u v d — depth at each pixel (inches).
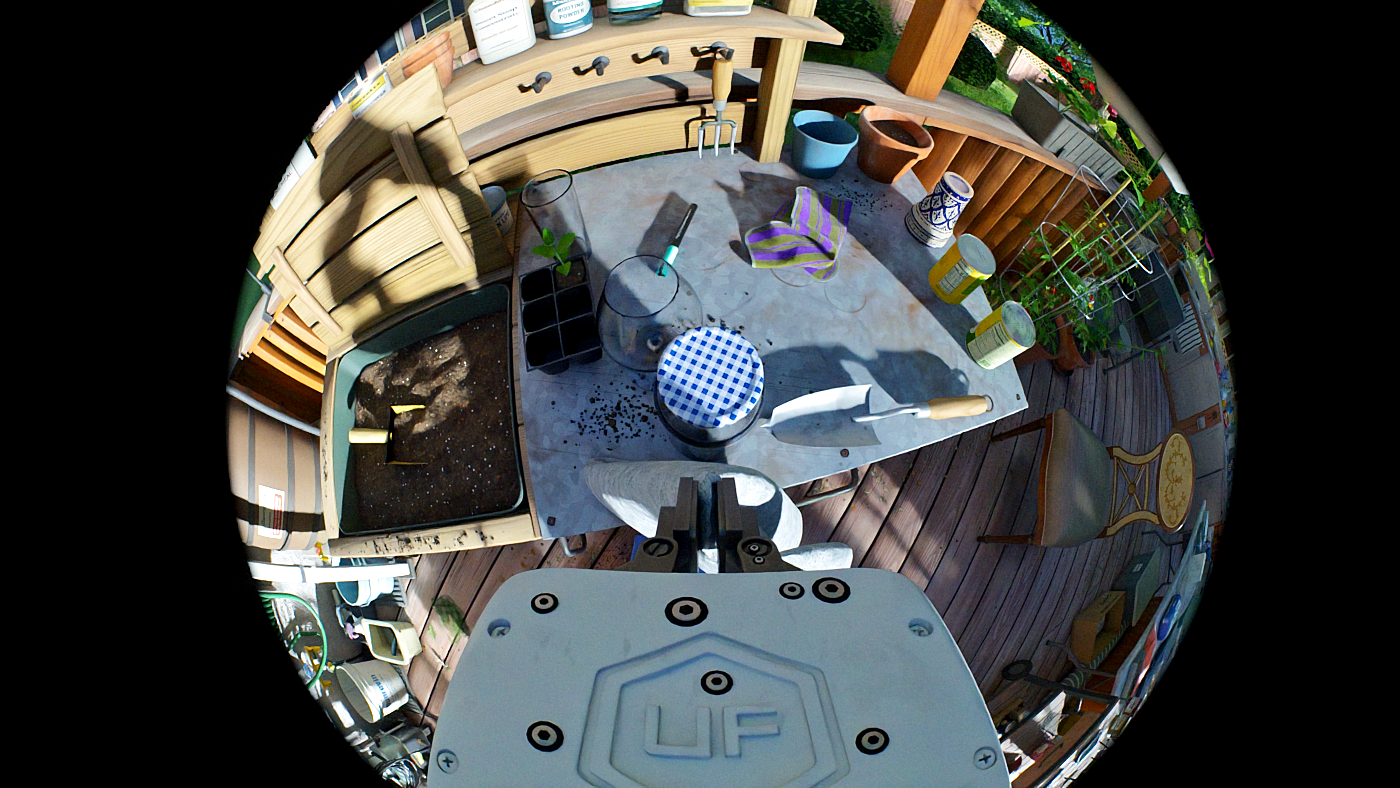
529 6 6.95
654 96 18.96
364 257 13.34
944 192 18.73
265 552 16.16
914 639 2.31
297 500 22.14
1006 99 153.44
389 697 29.30
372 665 31.64
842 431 19.02
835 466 18.76
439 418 19.54
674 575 3.07
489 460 19.47
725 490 5.56
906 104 21.64
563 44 9.49
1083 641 43.38
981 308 22.16
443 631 42.15
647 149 21.77
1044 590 50.90
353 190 9.17
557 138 18.26
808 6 10.72
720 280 20.81
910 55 17.80
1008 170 30.74
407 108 7.56
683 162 23.14
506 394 20.87
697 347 11.85
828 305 20.96
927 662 2.07
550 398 18.48
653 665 2.12
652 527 14.74
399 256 15.02
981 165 30.30
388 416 19.47
